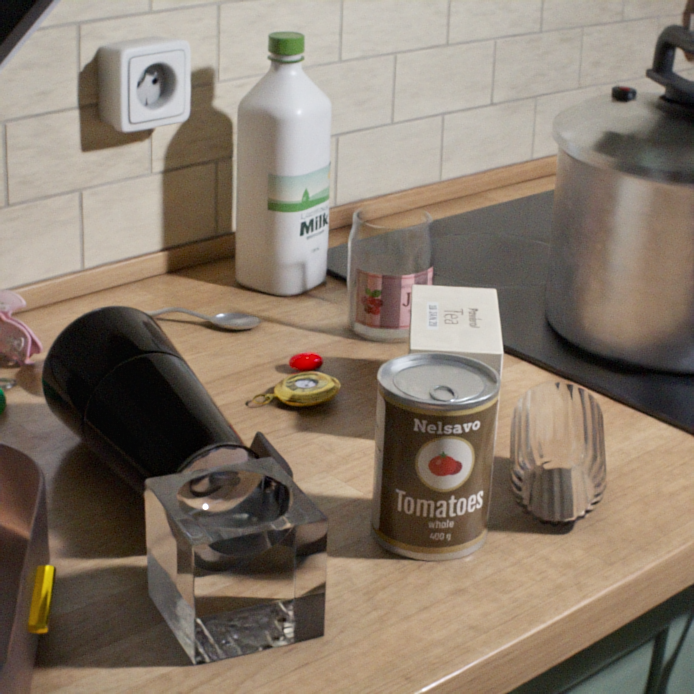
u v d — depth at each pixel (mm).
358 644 849
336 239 1485
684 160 1122
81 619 861
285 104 1271
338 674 821
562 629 887
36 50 1215
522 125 1663
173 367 991
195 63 1332
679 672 1107
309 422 1111
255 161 1299
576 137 1180
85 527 958
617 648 1025
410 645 850
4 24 359
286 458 1057
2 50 365
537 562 937
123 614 868
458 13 1536
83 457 1047
